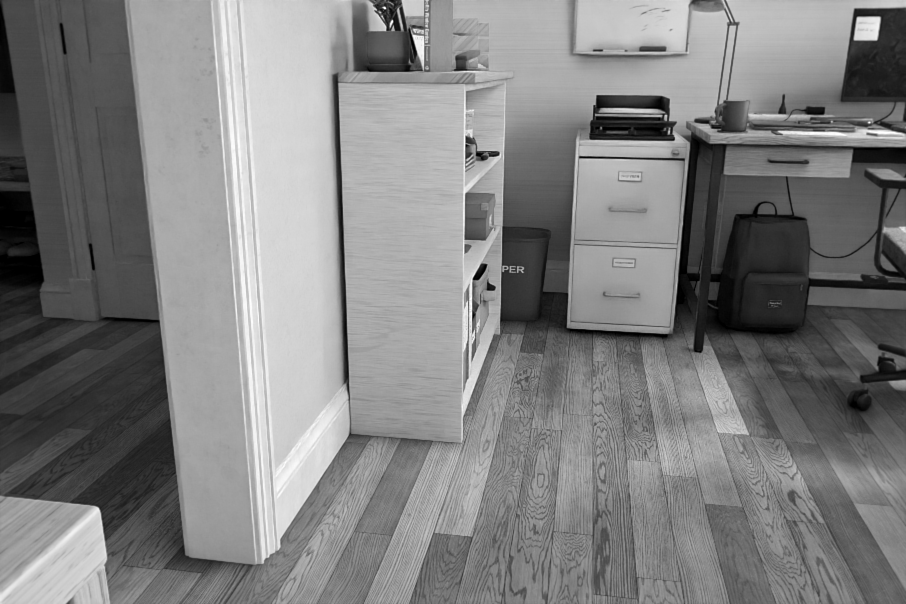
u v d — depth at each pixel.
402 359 2.016
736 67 3.059
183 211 1.360
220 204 1.344
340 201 1.965
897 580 1.512
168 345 1.442
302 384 1.762
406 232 1.917
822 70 3.010
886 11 2.745
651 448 2.031
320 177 1.807
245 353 1.425
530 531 1.666
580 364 2.601
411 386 2.033
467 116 2.511
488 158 2.528
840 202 3.135
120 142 2.820
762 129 2.647
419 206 1.892
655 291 2.801
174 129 1.320
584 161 2.713
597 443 2.057
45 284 3.029
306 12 1.664
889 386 2.431
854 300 3.219
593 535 1.653
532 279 2.976
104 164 2.863
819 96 3.038
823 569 1.544
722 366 2.589
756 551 1.600
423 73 1.795
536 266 2.962
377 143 1.866
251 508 1.514
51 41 2.739
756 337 2.867
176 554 1.584
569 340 2.829
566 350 2.729
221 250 1.369
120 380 2.455
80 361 2.611
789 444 2.055
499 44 3.185
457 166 1.849
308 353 1.791
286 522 1.663
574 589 1.482
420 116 1.830
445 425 2.049
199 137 1.316
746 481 1.871
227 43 1.289
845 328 2.970
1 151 3.706
